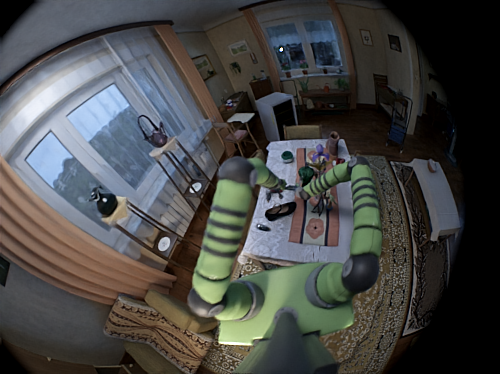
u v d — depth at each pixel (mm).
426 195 435
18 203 485
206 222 2211
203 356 828
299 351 62
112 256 1127
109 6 401
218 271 354
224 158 3011
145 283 1422
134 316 1026
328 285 306
